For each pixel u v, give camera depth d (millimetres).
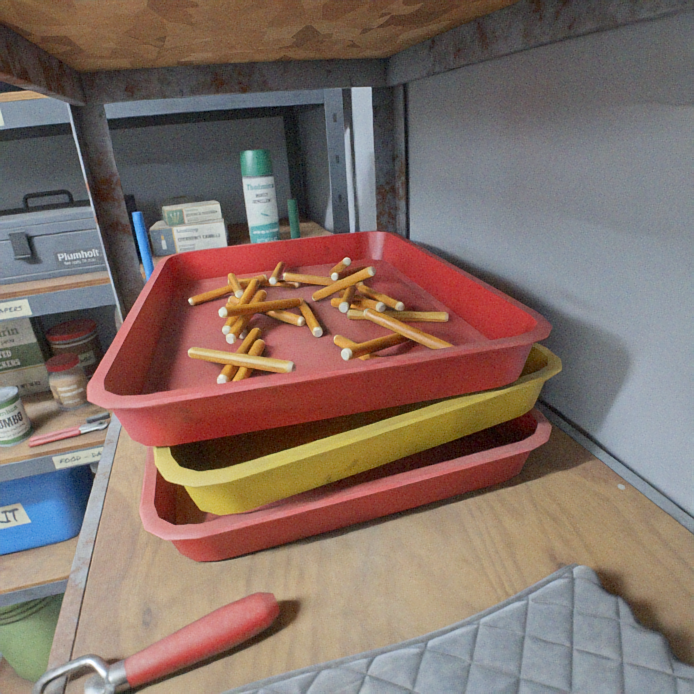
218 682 248
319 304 524
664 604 270
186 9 347
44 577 1105
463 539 330
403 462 406
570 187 409
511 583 294
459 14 424
